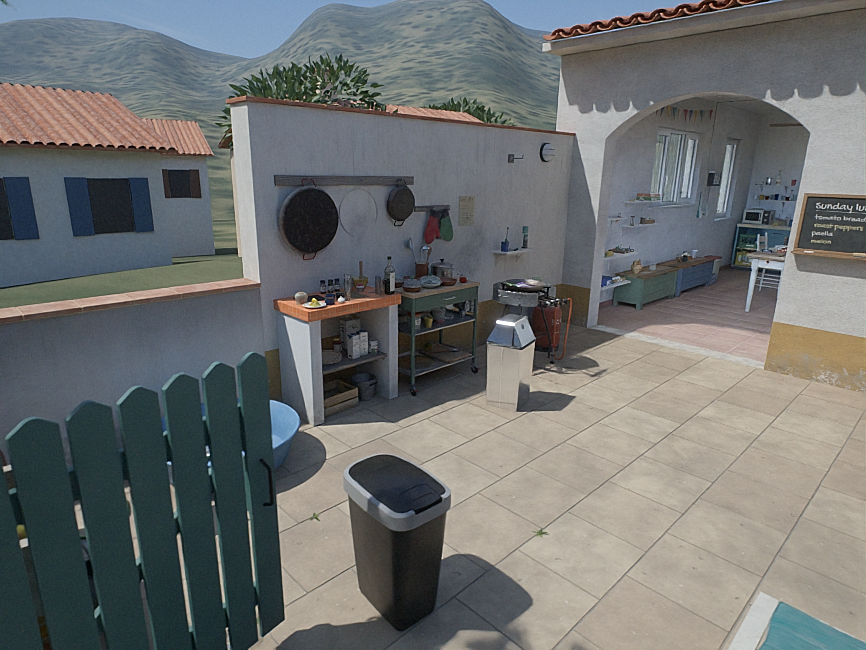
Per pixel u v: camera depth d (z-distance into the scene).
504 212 5.586
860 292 4.554
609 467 3.402
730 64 4.936
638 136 7.227
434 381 4.750
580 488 3.169
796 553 2.652
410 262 4.810
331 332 4.364
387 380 4.325
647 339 6.073
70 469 1.402
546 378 4.863
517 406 4.163
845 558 2.623
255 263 3.832
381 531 2.046
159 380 3.488
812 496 3.137
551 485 3.194
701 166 8.917
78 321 3.099
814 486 3.232
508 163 5.468
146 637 1.636
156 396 1.529
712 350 5.728
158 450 1.563
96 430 1.411
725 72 4.976
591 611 2.284
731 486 3.217
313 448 3.572
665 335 6.236
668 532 2.793
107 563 1.497
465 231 5.230
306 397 3.878
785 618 1.814
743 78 4.883
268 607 2.035
